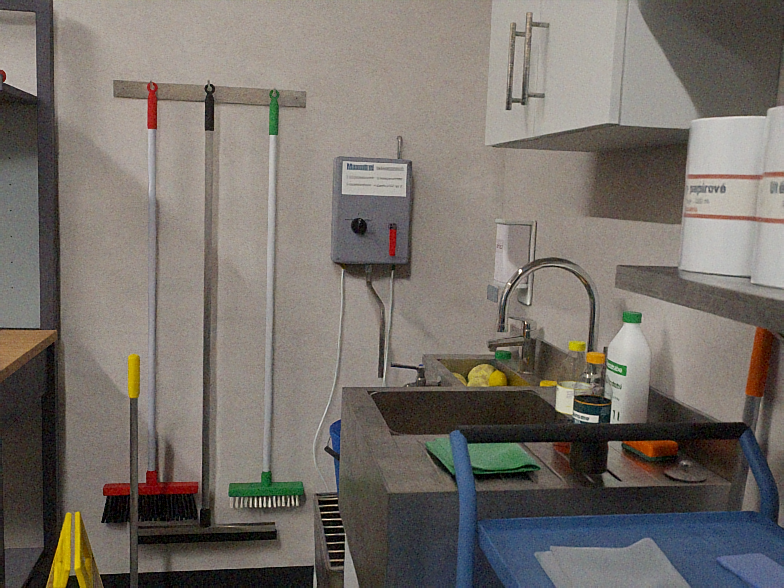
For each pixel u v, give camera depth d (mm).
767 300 815
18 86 2300
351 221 2404
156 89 2313
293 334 2526
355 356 2569
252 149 2432
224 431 2530
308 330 2533
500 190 2579
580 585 914
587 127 1274
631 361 1496
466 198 2564
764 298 820
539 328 2237
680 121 1210
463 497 1054
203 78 2382
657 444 1405
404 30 2462
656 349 1587
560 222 2097
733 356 1333
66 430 2447
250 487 2500
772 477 1138
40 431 2435
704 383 1417
